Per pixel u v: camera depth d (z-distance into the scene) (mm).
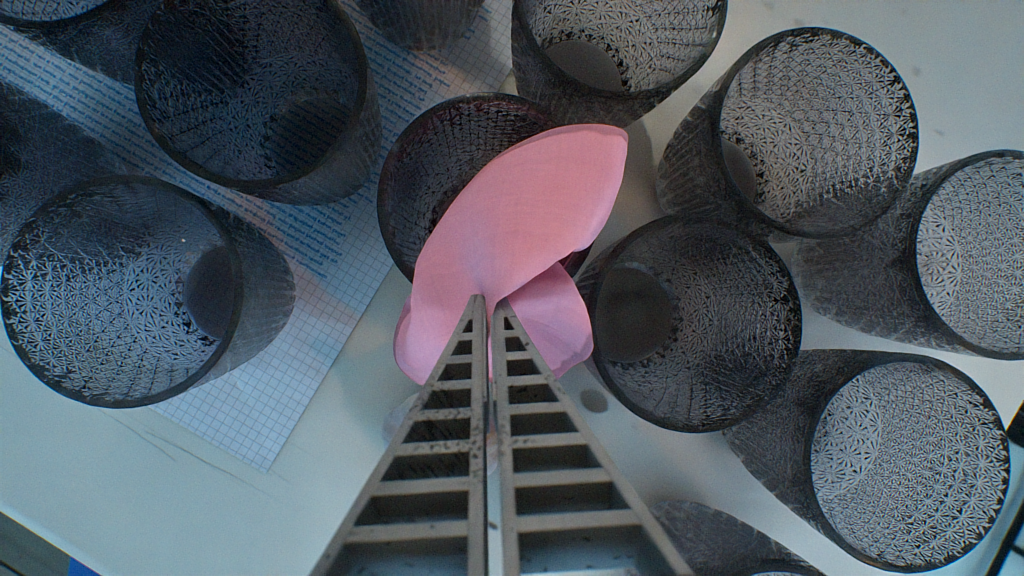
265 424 293
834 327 315
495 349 159
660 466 306
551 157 197
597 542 111
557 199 185
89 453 288
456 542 110
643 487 305
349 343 298
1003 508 1045
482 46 308
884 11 324
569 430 137
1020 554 1027
